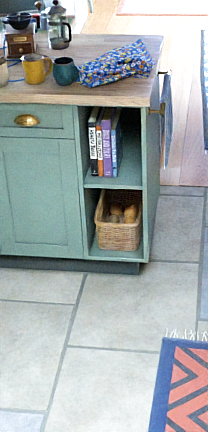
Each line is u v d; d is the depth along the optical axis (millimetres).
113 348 2847
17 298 3119
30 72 2732
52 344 2874
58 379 2720
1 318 3015
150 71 2825
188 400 2602
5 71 2726
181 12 6163
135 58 2822
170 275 3210
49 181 2944
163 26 5910
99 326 2951
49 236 3102
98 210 3147
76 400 2628
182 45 5541
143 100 2644
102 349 2845
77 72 2696
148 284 3163
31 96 2698
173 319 2969
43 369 2763
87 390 2666
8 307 3071
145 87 2704
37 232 3098
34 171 2927
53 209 3019
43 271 3270
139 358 2792
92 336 2903
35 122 2773
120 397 2632
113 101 2663
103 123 2831
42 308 3057
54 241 3113
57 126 2797
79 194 2950
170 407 2578
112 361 2784
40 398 2643
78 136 2799
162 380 2686
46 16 4260
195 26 5879
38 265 3268
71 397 2641
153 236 3464
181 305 3039
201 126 4404
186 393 2629
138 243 3154
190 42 5587
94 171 2962
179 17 6076
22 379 2725
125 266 3202
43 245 3124
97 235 3131
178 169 3984
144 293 3113
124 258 3102
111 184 2919
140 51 2987
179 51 5441
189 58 5318
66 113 2751
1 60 2755
